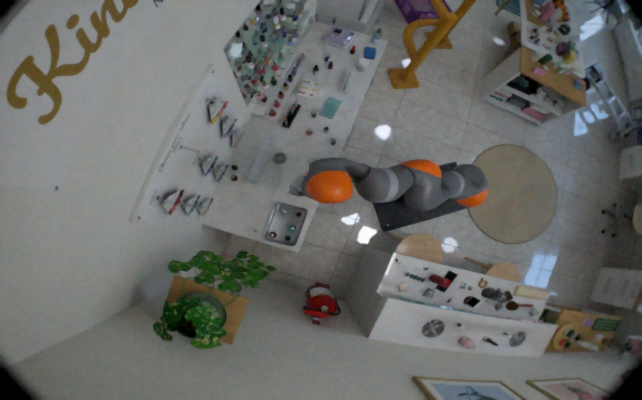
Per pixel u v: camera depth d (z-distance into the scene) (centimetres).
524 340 152.8
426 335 155.2
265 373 84.0
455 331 151.5
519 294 174.4
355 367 106.2
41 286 47.8
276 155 163.5
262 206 161.9
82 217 59.3
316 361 104.6
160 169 87.1
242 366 84.5
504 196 261.5
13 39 23.2
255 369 85.0
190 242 150.4
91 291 69.7
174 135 86.8
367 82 173.3
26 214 40.8
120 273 85.5
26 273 42.6
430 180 116.0
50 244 49.5
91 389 43.2
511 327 153.3
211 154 125.9
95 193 61.9
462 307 175.1
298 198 163.4
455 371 116.9
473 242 255.4
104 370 53.3
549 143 272.1
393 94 266.7
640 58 253.7
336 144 167.8
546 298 175.3
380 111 264.0
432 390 90.5
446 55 276.0
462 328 145.2
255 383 75.4
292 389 77.3
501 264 209.0
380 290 173.9
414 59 227.1
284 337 123.0
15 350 37.0
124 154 68.3
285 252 246.1
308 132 163.5
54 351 49.6
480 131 267.8
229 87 115.9
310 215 162.8
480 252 254.7
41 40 28.3
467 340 143.9
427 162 116.9
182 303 84.3
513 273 208.7
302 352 110.7
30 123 34.7
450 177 129.0
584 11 312.6
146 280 108.4
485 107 271.3
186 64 76.5
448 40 275.4
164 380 60.8
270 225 160.7
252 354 96.3
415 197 118.5
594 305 255.4
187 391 59.6
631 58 274.2
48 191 44.7
